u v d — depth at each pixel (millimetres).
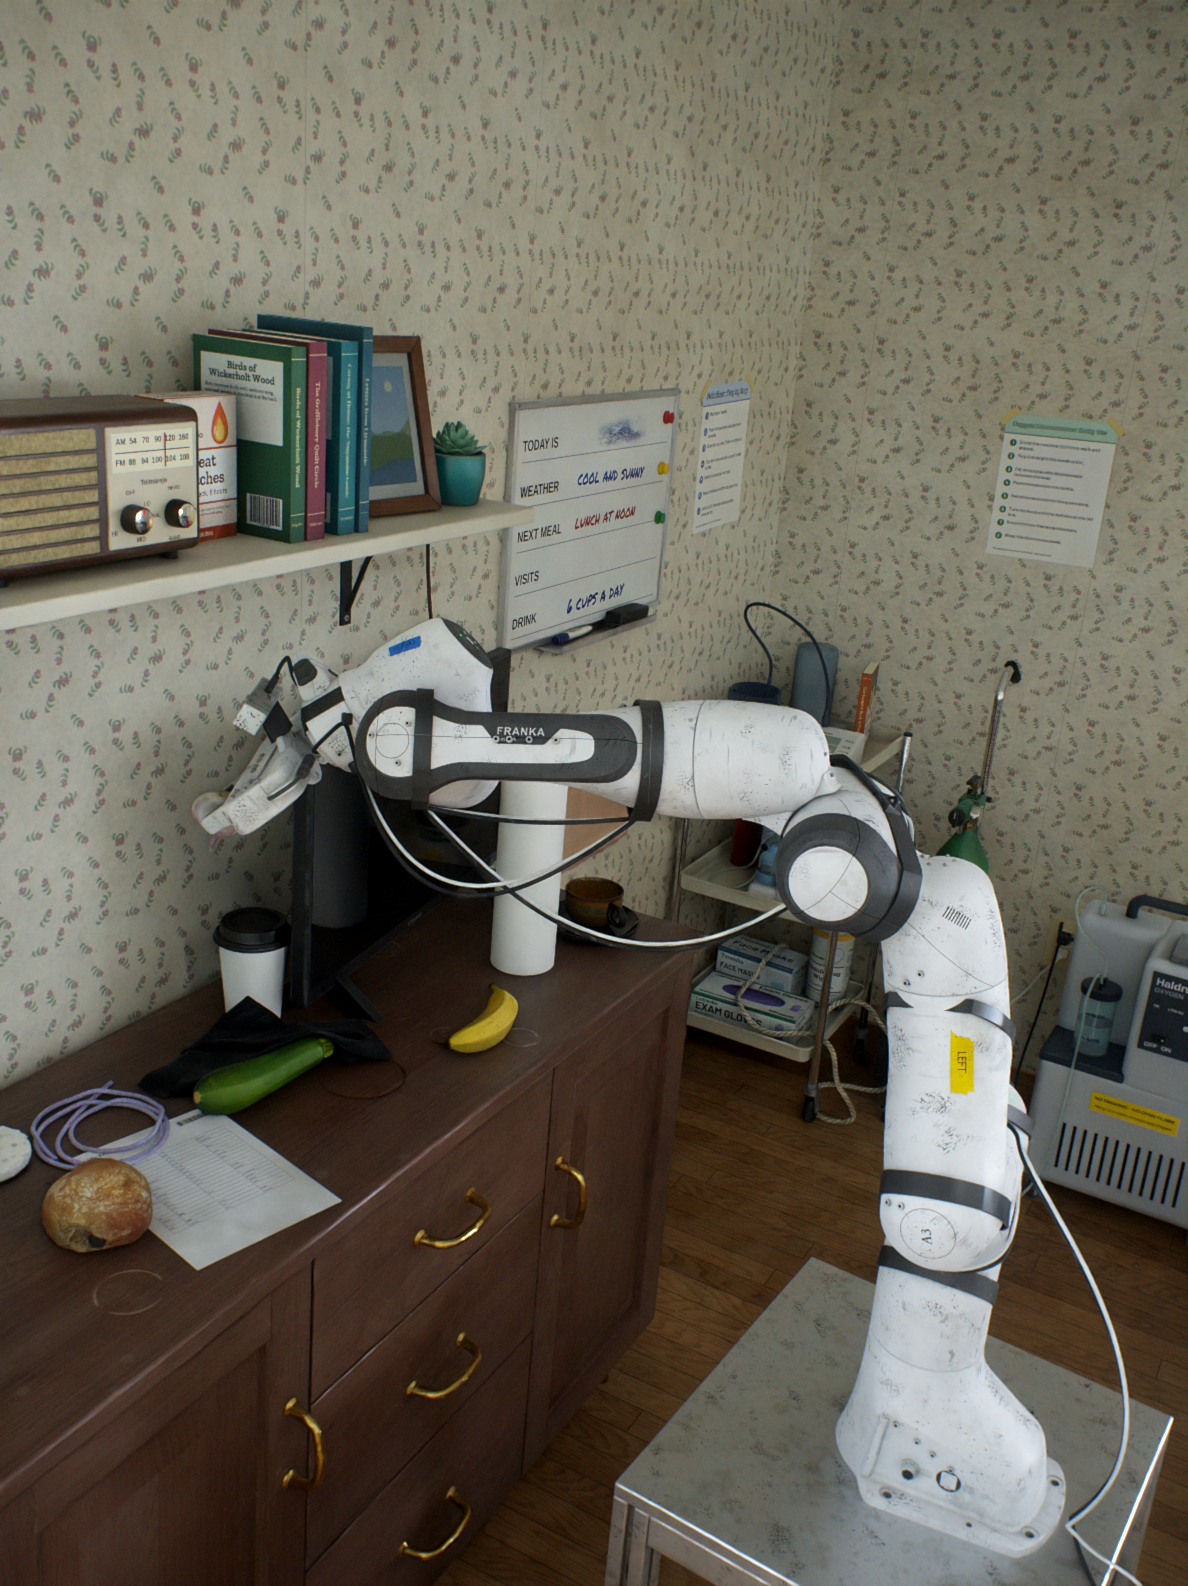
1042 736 3197
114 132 1562
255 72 1710
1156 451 2947
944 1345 1451
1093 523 3036
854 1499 1489
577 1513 2230
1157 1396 2568
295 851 1785
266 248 1786
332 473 1708
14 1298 1381
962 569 3188
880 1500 1479
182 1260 1447
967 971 1340
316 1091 1743
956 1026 1352
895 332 3130
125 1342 1338
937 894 1336
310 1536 1649
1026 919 3320
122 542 1458
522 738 1354
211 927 1985
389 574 2144
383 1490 1775
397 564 2155
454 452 1946
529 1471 2297
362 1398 1678
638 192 2500
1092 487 3019
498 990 1952
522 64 2142
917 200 3043
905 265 3086
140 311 1643
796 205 3053
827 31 2988
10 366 1516
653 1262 2403
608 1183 2164
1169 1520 2316
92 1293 1395
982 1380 1493
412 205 2001
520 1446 2102
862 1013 3477
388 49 1893
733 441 3052
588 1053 1994
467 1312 1858
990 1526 1461
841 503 3279
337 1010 1926
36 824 1683
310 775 1501
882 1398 1489
